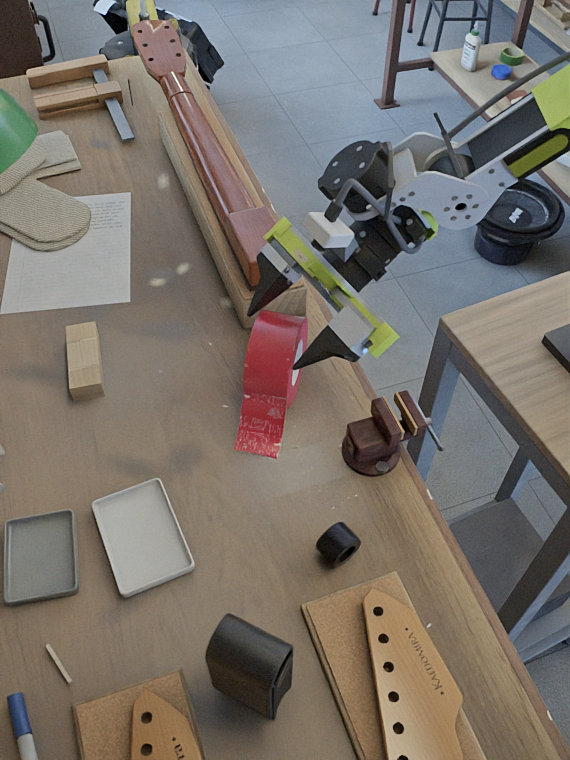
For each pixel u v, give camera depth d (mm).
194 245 994
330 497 745
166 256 979
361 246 706
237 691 557
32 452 775
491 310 972
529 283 2263
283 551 705
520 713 610
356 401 825
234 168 998
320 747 592
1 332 887
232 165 1001
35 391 828
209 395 828
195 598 674
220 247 921
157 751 564
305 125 2828
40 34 3325
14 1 1365
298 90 3002
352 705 602
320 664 636
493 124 673
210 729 600
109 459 771
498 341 936
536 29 3057
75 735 594
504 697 618
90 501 738
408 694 594
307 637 651
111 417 806
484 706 613
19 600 657
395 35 2696
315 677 629
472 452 1854
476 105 2642
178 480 755
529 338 940
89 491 745
